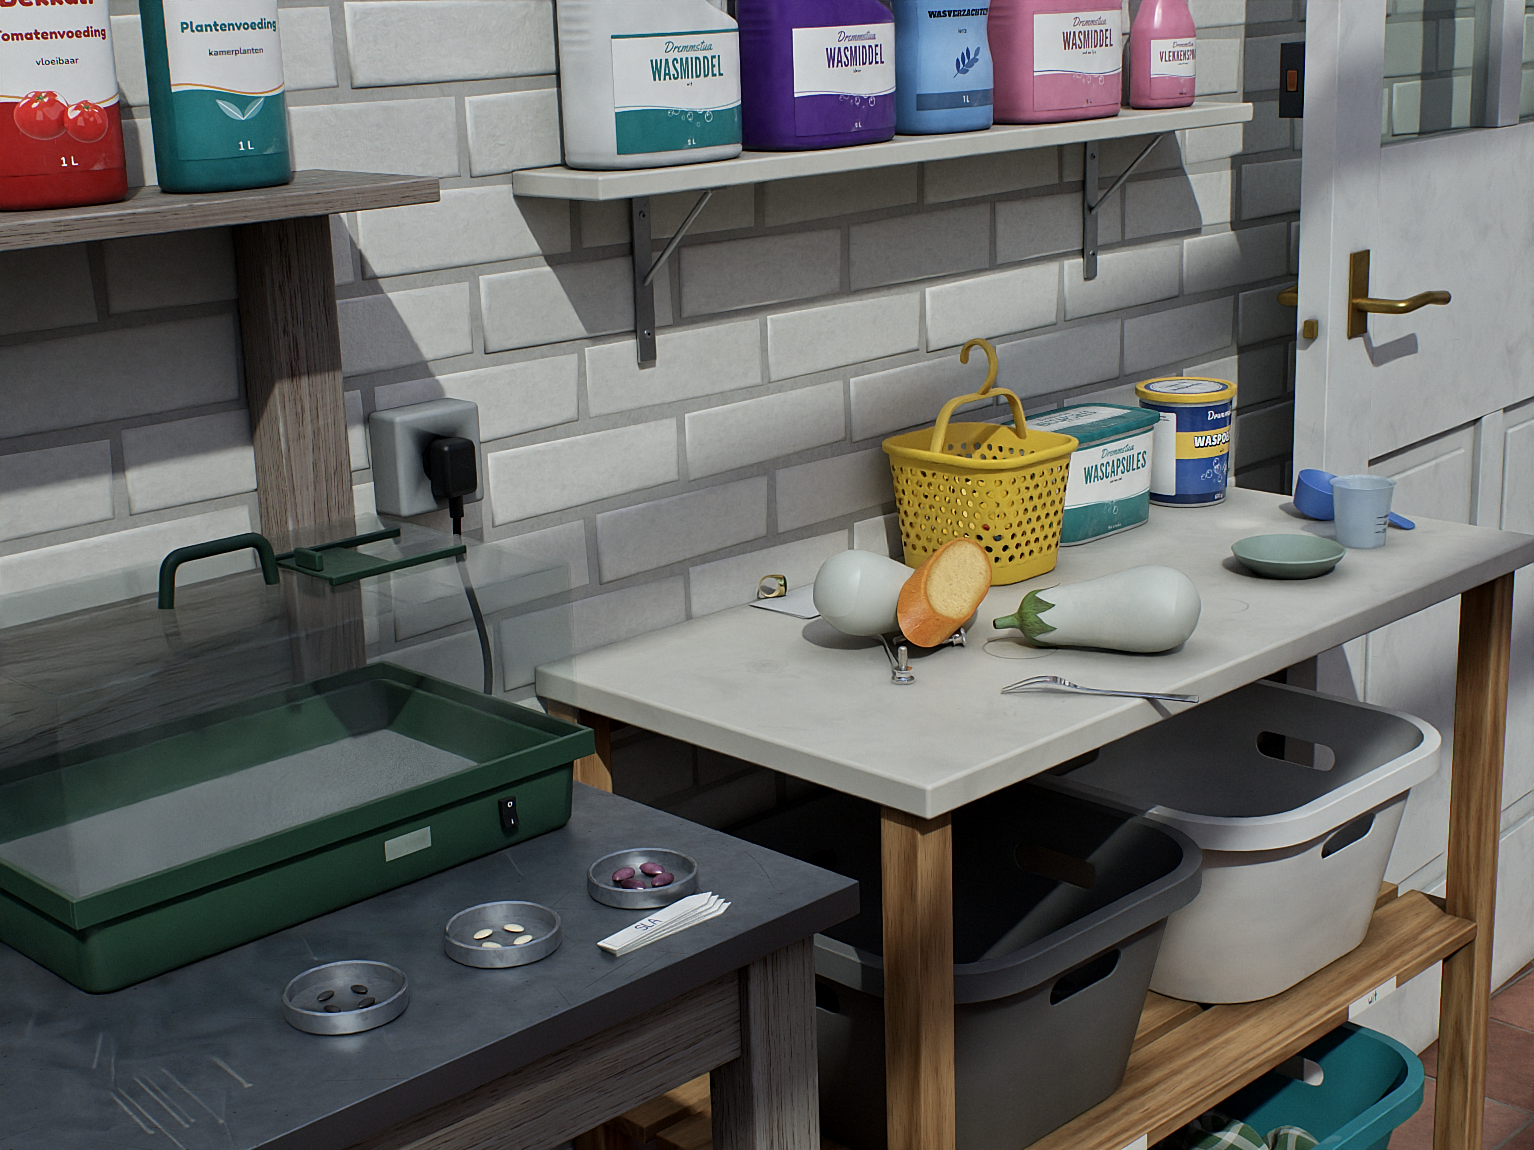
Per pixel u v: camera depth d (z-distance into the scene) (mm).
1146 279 2497
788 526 2153
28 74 1419
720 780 2147
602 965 1324
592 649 1989
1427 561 2181
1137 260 2479
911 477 2165
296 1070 1209
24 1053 1239
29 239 1386
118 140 1471
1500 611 2272
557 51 1860
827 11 1923
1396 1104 2308
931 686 1853
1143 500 2351
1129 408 2376
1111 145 2412
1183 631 1886
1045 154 2337
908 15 2057
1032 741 1714
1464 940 2340
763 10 1912
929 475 2147
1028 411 2390
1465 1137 2422
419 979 1314
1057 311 2398
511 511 1906
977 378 2316
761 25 1918
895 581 1929
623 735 2041
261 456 1701
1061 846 2140
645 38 1788
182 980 1324
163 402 1654
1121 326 2484
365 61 1727
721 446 2071
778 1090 1444
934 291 2245
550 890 1437
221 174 1527
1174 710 1840
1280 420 2743
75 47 1434
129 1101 1181
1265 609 2039
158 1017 1277
